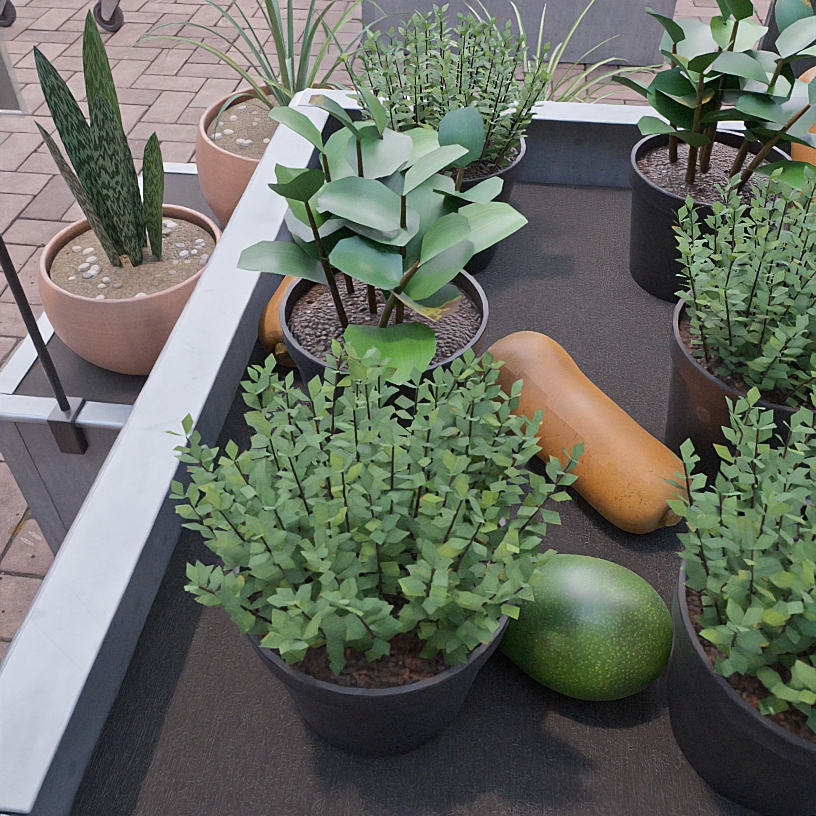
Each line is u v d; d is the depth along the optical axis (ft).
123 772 1.077
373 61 1.730
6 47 8.751
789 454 0.892
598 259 1.938
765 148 1.550
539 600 1.077
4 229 6.185
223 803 1.050
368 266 1.146
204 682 1.168
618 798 1.056
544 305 1.808
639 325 1.759
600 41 8.310
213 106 3.980
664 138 1.823
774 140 1.532
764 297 1.119
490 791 1.062
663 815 1.042
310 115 2.041
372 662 0.919
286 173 1.222
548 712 1.139
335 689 0.871
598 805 1.050
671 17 8.072
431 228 1.108
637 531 1.303
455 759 1.091
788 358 1.105
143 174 3.106
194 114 7.607
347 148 1.215
